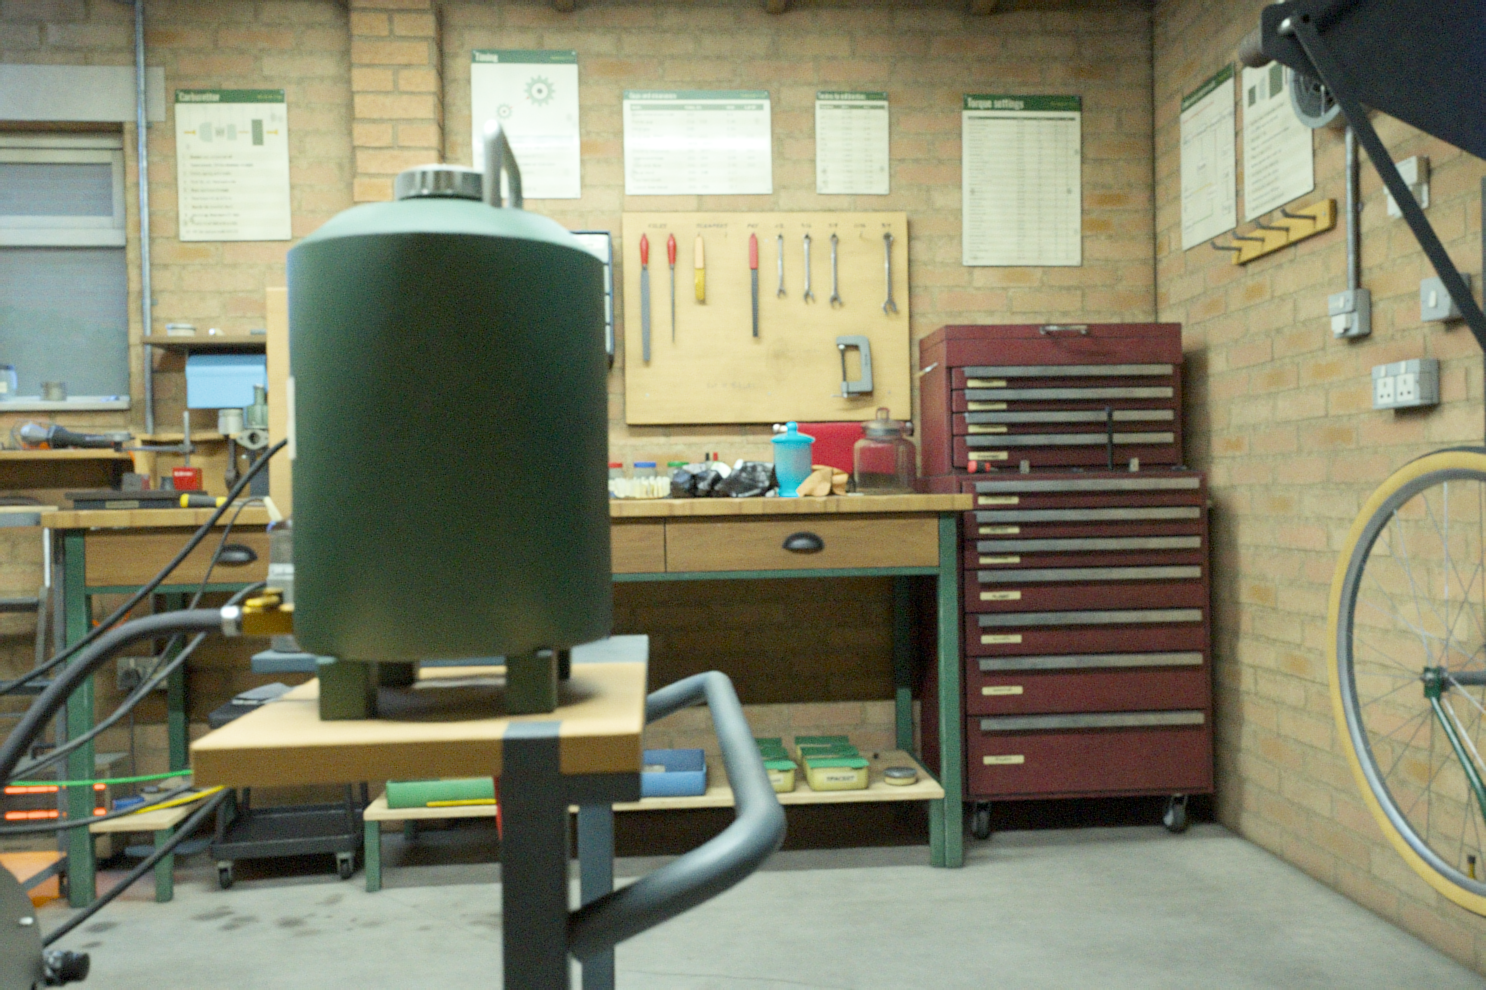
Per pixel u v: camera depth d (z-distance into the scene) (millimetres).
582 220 3394
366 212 584
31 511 2673
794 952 2347
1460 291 1991
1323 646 2671
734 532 2809
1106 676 3013
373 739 535
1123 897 2632
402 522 562
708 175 3412
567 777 540
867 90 3452
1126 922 2481
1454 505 2230
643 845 3085
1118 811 3331
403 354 561
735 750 722
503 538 572
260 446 2905
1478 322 1993
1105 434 3103
